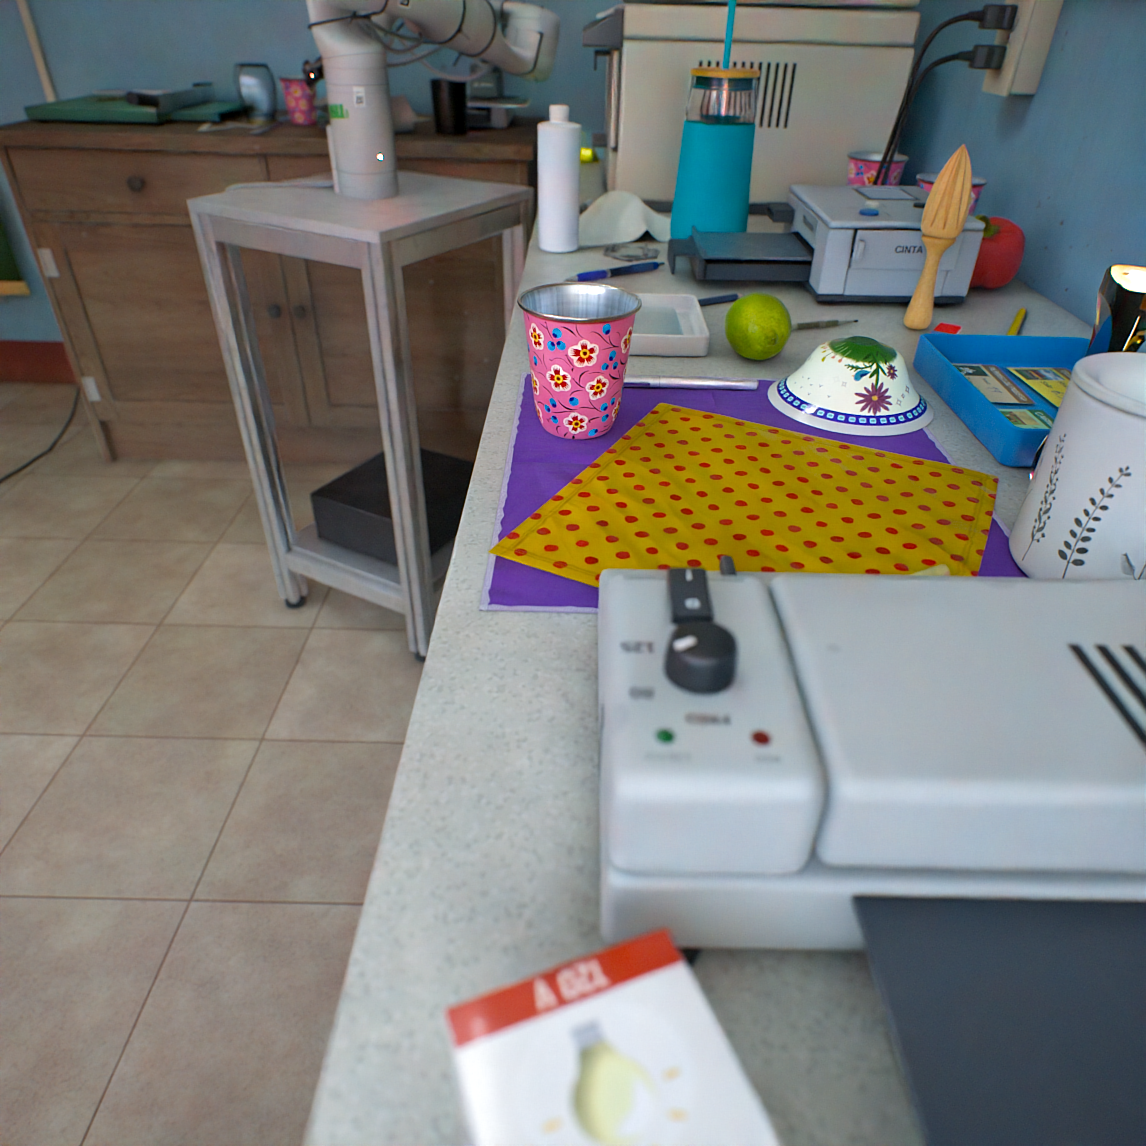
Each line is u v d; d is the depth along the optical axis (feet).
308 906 3.652
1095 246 2.757
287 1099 3.010
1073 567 1.387
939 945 0.765
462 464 5.419
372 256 3.660
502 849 0.993
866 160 3.719
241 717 4.601
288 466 7.084
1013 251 2.933
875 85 3.784
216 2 6.573
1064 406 1.379
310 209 3.891
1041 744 0.773
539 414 1.925
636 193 4.060
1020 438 1.822
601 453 1.874
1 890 3.682
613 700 0.826
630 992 0.651
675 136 3.913
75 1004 3.274
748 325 2.283
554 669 1.264
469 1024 0.628
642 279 3.099
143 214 5.895
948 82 3.902
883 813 0.738
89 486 6.716
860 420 1.994
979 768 0.746
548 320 1.731
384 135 4.024
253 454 4.793
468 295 6.224
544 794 1.063
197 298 6.257
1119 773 0.745
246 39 6.716
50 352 8.270
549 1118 0.576
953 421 2.076
